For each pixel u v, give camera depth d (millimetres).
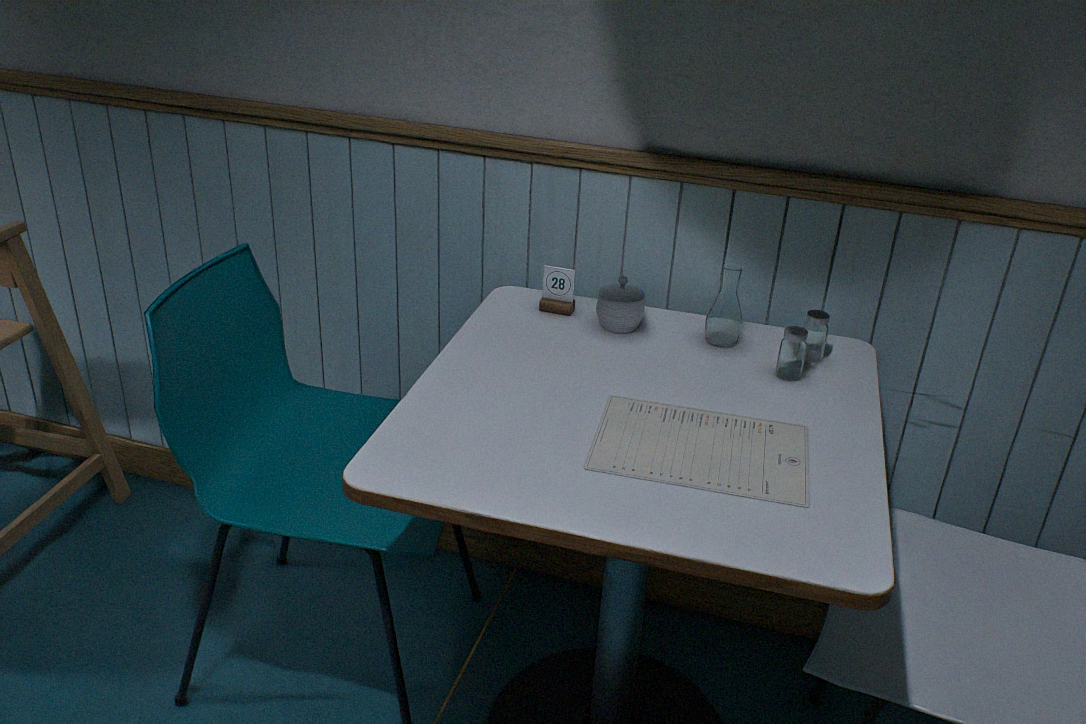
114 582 2115
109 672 1887
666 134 1689
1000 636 1459
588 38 1656
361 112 1846
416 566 2211
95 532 2263
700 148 1682
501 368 1523
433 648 1986
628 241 1792
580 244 1824
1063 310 1613
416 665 1942
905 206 1609
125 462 2467
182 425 1606
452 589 2148
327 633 2009
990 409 1726
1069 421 1693
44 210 2184
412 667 1937
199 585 2119
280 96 1883
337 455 1804
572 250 1835
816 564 1129
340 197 1936
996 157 1545
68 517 2308
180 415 1601
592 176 1757
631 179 1738
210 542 2251
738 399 1472
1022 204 1546
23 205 2197
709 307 1802
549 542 1177
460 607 2098
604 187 1759
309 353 2138
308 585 2137
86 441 2280
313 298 2068
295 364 2164
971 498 1814
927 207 1599
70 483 2178
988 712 1299
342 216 1955
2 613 2014
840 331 1746
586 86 1694
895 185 1595
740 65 1601
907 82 1536
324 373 2150
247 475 1715
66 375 2142
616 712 1719
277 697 1852
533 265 1874
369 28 1767
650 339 1643
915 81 1532
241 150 1957
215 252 2092
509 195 1823
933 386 1739
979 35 1476
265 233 2030
